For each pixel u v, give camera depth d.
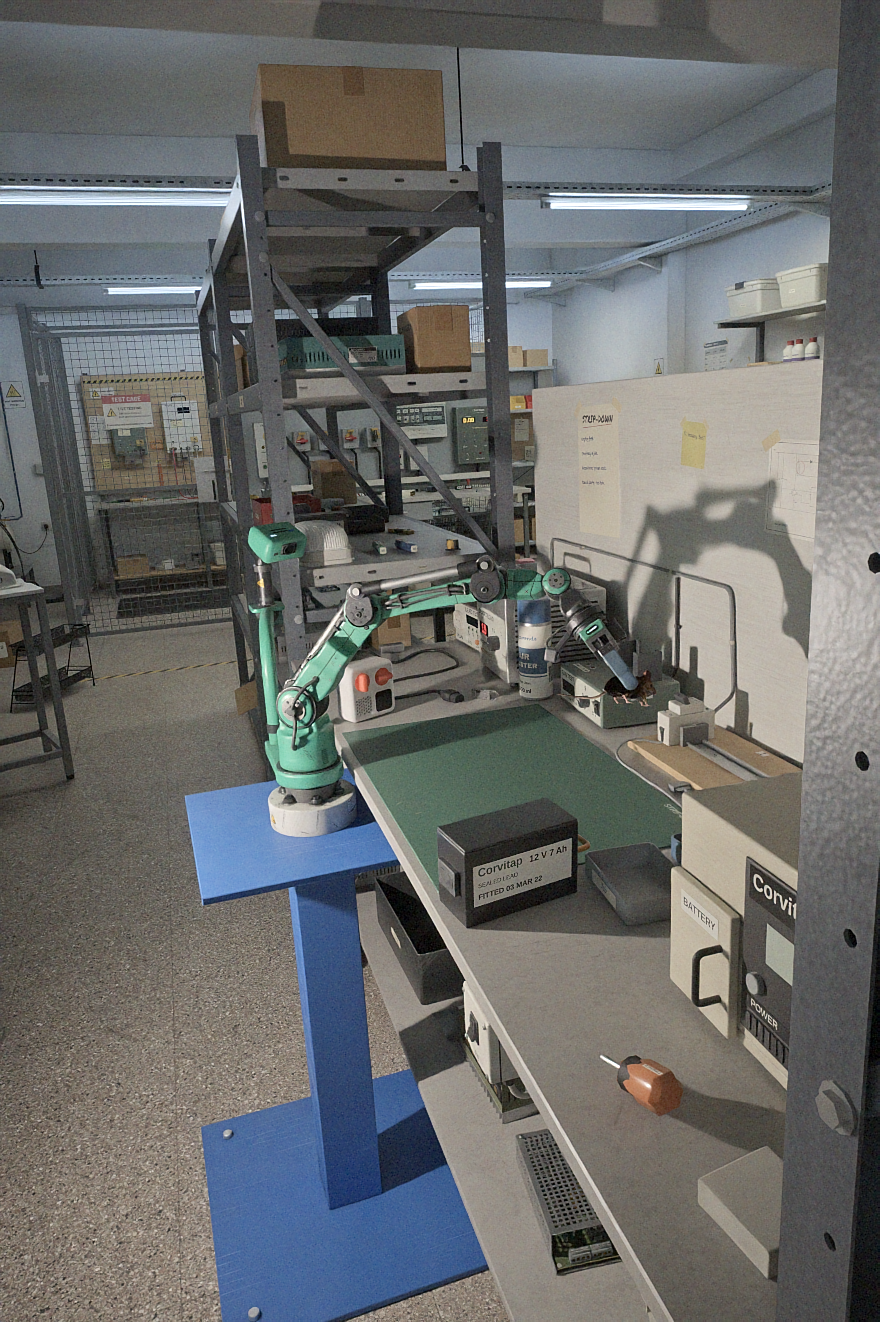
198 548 8.601
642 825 1.242
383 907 2.138
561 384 9.055
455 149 6.086
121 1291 1.554
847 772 0.353
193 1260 1.604
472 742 1.588
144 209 5.635
